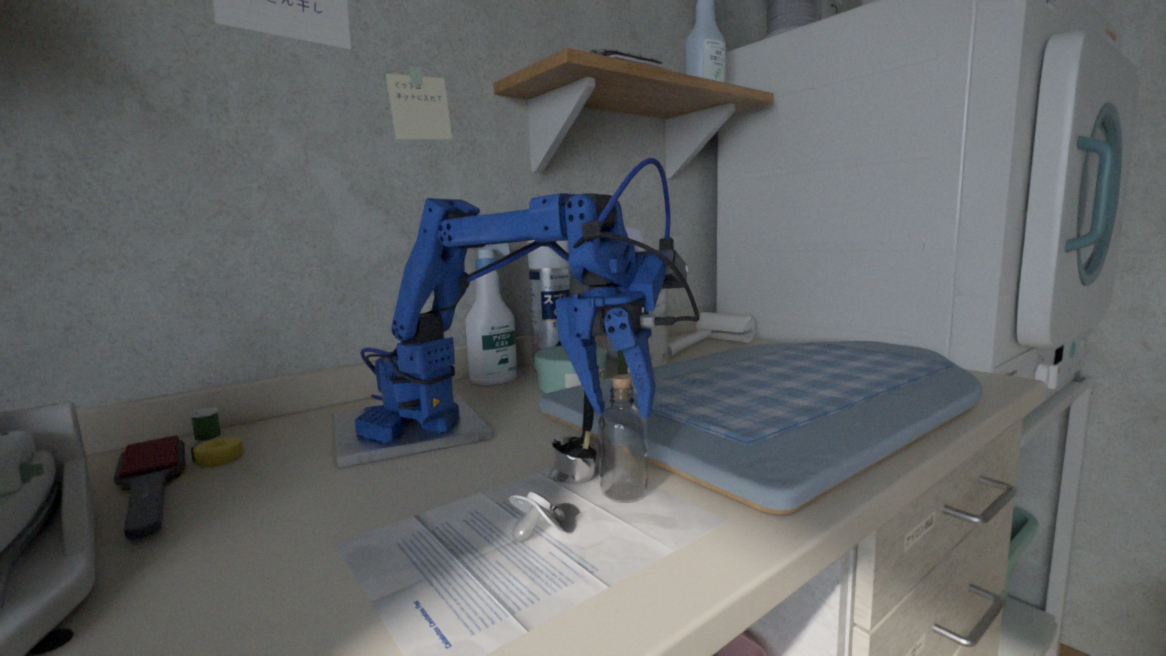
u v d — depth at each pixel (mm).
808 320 1014
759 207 1065
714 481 443
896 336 897
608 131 988
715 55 958
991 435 607
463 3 797
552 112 832
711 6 958
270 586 351
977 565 700
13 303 548
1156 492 1145
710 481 447
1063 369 1068
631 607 320
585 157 963
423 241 500
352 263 742
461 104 812
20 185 541
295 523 429
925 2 804
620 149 1010
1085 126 794
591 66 718
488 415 671
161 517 427
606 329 413
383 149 751
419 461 540
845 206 935
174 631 313
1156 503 1147
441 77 789
